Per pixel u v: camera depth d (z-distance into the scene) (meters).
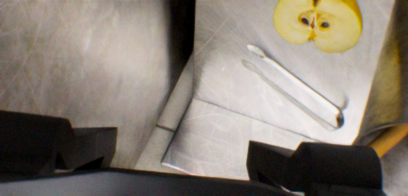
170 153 0.666
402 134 0.373
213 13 0.563
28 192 0.106
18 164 0.137
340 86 0.582
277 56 0.581
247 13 0.544
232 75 0.639
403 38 0.384
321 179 0.147
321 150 0.151
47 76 0.346
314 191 0.143
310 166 0.149
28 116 0.150
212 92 0.684
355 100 0.592
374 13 0.483
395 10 0.423
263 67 0.605
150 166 0.685
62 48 0.353
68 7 0.341
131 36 0.472
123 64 0.477
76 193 0.106
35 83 0.333
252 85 0.640
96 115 0.455
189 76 0.757
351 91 0.582
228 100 0.685
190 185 0.106
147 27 0.506
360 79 0.561
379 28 0.495
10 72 0.301
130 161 0.609
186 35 0.661
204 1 0.553
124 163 0.588
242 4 0.536
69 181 0.105
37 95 0.341
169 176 0.106
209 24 0.580
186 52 0.691
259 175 0.204
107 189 0.106
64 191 0.106
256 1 0.526
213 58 0.626
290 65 0.585
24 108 0.331
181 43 0.650
